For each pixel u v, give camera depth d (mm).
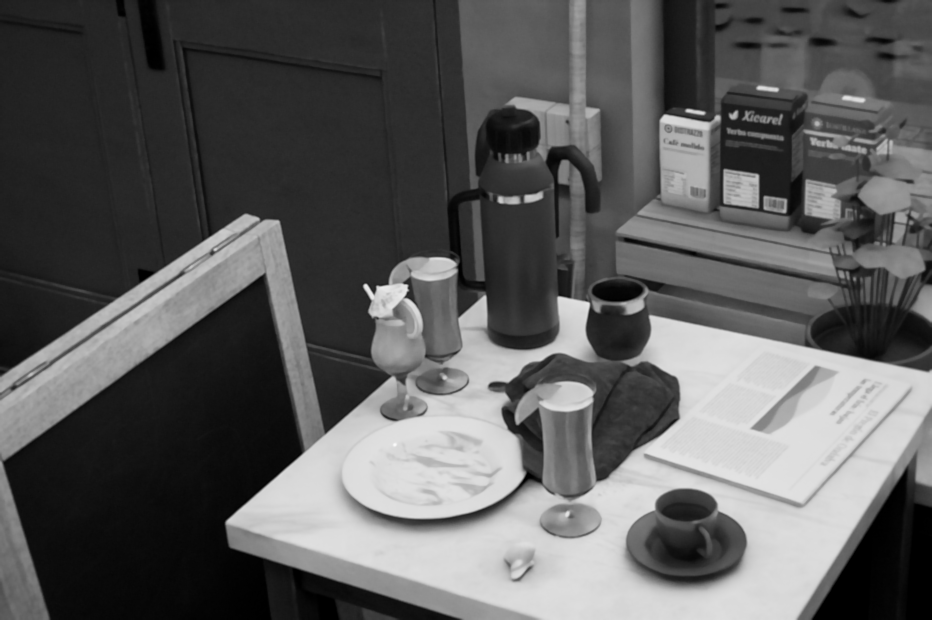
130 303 1994
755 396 2101
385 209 3094
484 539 1893
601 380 2061
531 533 1897
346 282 3217
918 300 2694
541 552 1865
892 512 2176
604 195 2833
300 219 3206
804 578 1798
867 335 2363
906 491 2154
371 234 3136
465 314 2343
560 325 2300
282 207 3216
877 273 2305
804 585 1788
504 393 2158
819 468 1959
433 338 2133
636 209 2823
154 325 1983
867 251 2168
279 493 1996
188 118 3225
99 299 3569
